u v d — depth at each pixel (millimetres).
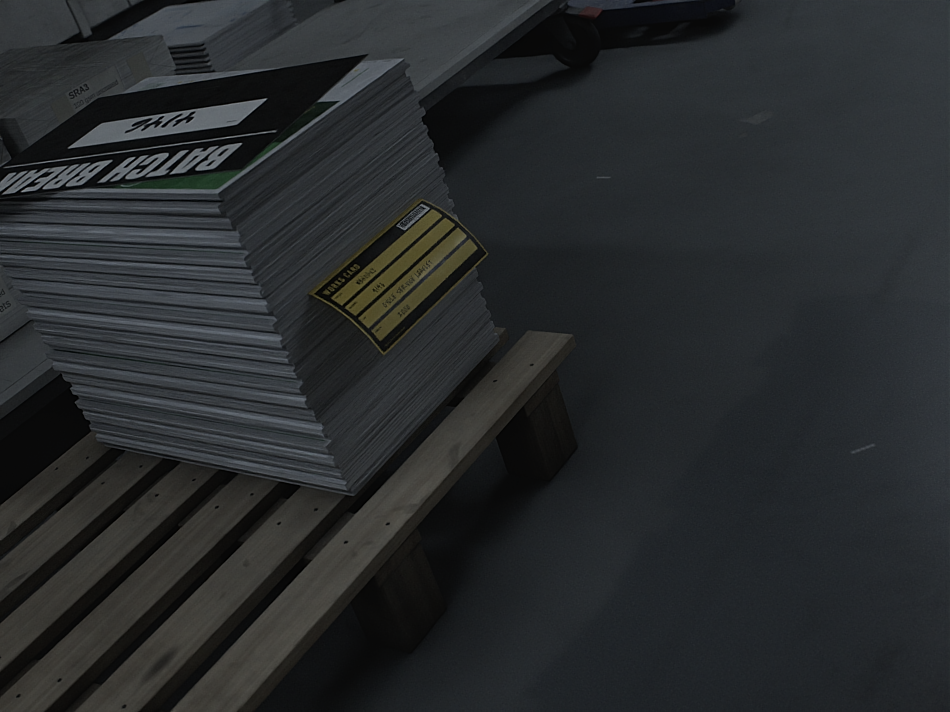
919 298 1671
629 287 1920
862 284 1740
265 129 1330
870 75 2335
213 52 2995
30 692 1278
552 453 1559
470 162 2538
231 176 1237
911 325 1625
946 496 1342
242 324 1311
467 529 1530
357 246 1376
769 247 1901
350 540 1341
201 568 1394
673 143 2330
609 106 2580
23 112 1900
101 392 1585
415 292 1362
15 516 1585
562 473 1570
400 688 1332
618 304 1886
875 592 1256
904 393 1510
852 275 1767
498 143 2582
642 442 1577
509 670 1309
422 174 1454
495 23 2606
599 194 2234
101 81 1994
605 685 1254
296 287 1306
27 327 1940
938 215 1838
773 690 1188
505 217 2265
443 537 1530
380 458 1440
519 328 1910
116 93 2018
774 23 2715
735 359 1674
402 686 1334
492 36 2539
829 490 1403
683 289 1868
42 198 1394
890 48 2416
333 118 1326
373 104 1378
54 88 1963
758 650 1235
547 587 1400
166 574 1385
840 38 2533
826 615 1249
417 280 1371
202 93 1523
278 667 1207
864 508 1362
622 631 1310
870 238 1838
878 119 2167
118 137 1465
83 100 1971
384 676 1355
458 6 2800
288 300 1299
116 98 1621
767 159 2159
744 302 1789
